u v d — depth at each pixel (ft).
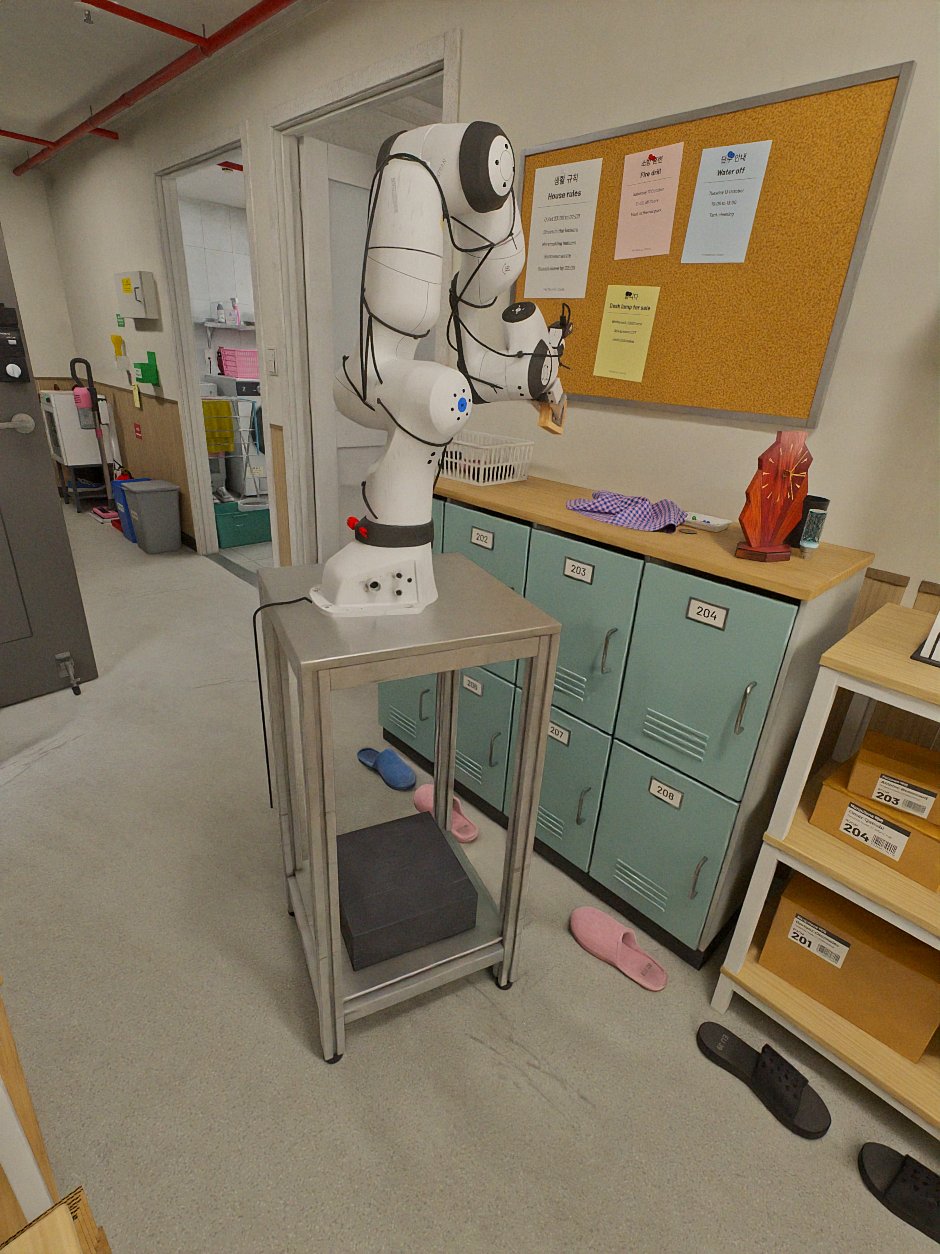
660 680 4.241
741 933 4.158
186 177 14.609
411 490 3.204
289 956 4.670
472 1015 4.338
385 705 6.939
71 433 14.918
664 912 4.731
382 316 2.896
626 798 4.724
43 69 9.014
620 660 4.443
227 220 17.499
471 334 3.749
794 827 3.903
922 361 3.756
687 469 4.990
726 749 4.009
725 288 4.409
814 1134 3.717
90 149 12.109
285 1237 3.202
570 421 5.678
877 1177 3.532
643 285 4.831
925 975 3.617
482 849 5.802
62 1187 3.334
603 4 4.573
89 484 16.142
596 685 4.661
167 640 9.381
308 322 8.852
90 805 6.026
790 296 4.132
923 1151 3.736
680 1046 4.227
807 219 3.959
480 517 5.111
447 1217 3.315
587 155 4.896
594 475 5.636
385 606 3.355
